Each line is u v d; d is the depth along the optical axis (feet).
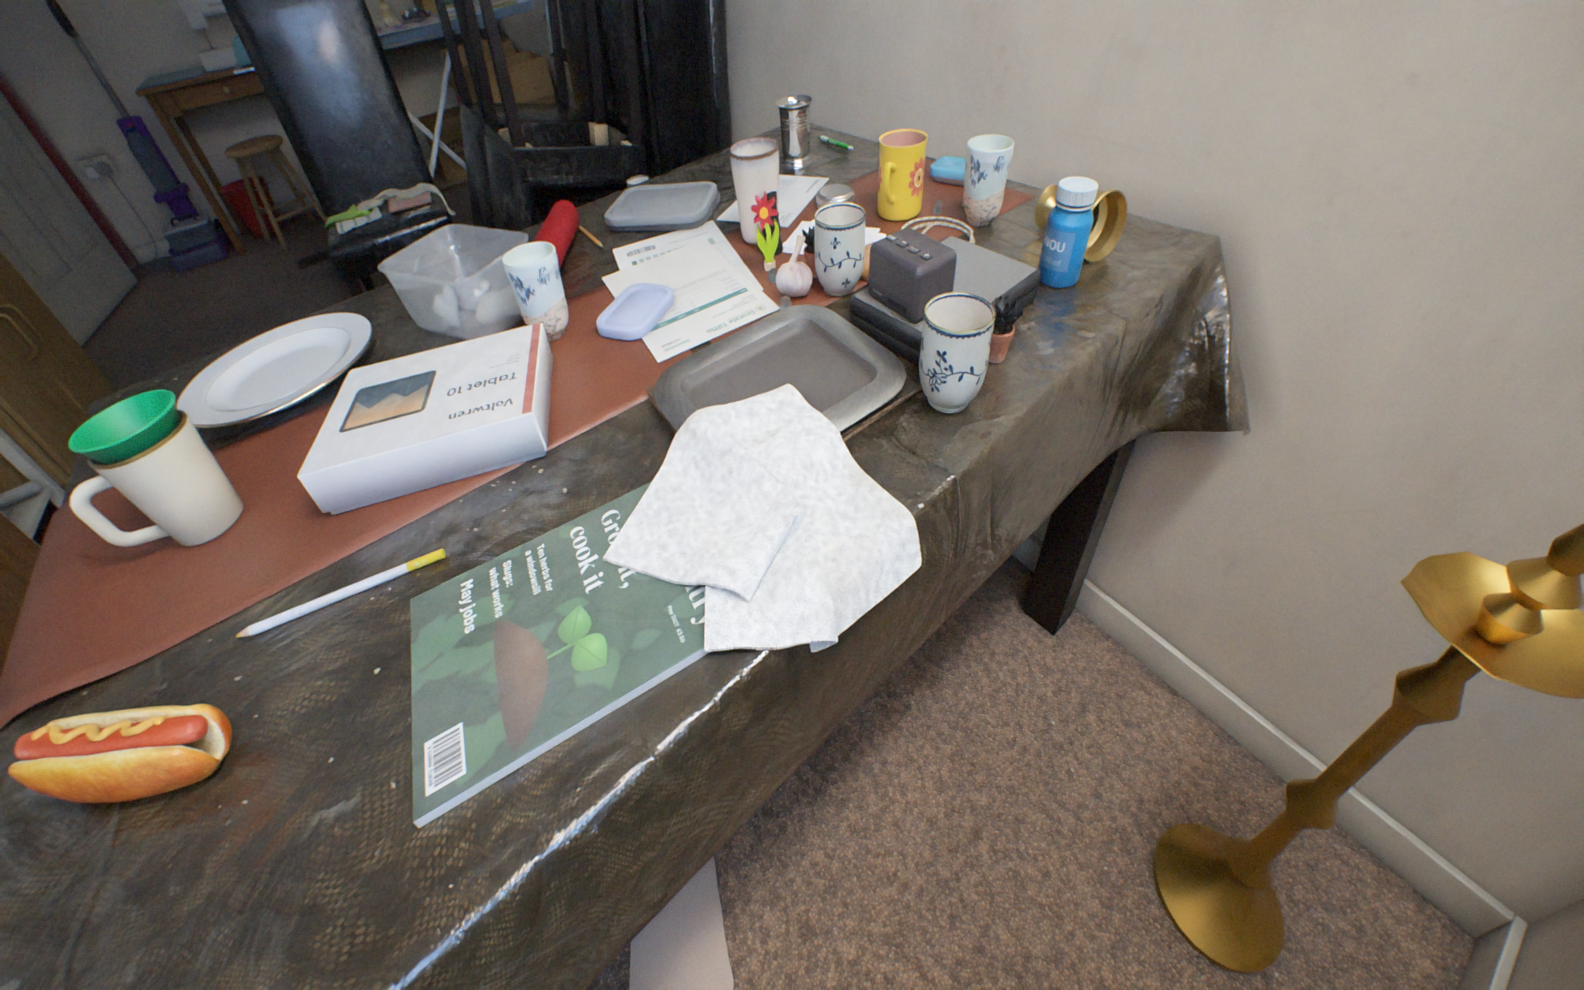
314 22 6.777
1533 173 2.040
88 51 10.312
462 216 12.015
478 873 1.262
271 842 1.359
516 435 2.118
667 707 1.480
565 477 2.126
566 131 7.505
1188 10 2.678
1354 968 2.992
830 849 3.595
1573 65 1.898
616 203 3.732
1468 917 3.008
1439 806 2.978
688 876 1.677
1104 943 3.160
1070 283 2.637
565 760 1.416
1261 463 3.102
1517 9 1.949
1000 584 4.754
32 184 9.537
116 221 11.603
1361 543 2.855
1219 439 3.238
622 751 1.414
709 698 1.481
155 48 10.971
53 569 1.998
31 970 1.230
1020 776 3.765
